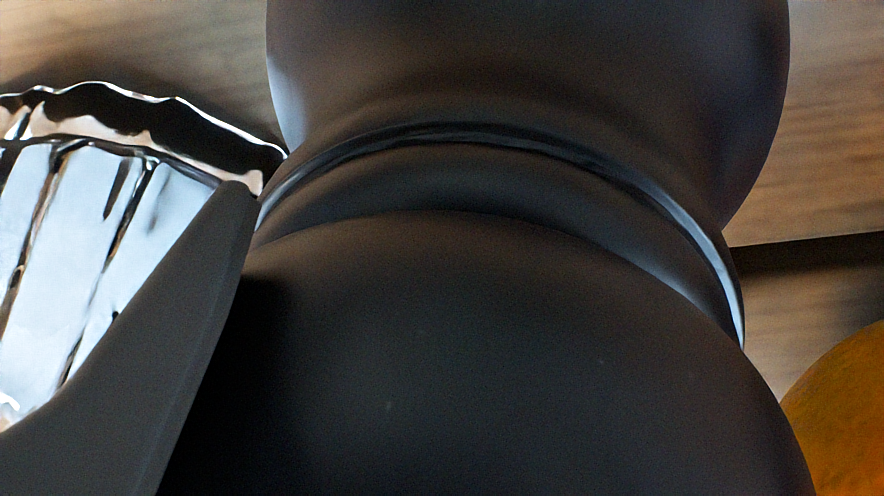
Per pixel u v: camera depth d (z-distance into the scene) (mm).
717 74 148
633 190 128
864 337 211
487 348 103
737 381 111
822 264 234
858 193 221
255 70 223
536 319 105
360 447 101
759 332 241
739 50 150
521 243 111
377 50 143
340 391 103
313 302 107
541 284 107
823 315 237
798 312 237
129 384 91
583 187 124
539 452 100
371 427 101
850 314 236
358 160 128
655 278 115
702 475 104
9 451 82
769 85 155
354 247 111
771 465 110
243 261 107
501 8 140
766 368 246
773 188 222
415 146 126
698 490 104
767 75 154
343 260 110
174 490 106
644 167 128
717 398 108
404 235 111
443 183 123
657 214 127
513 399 102
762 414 112
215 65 223
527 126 126
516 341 104
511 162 124
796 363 244
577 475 100
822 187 221
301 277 110
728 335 130
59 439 85
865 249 234
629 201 125
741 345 138
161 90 228
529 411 101
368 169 126
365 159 127
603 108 133
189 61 224
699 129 145
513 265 108
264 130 230
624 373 105
